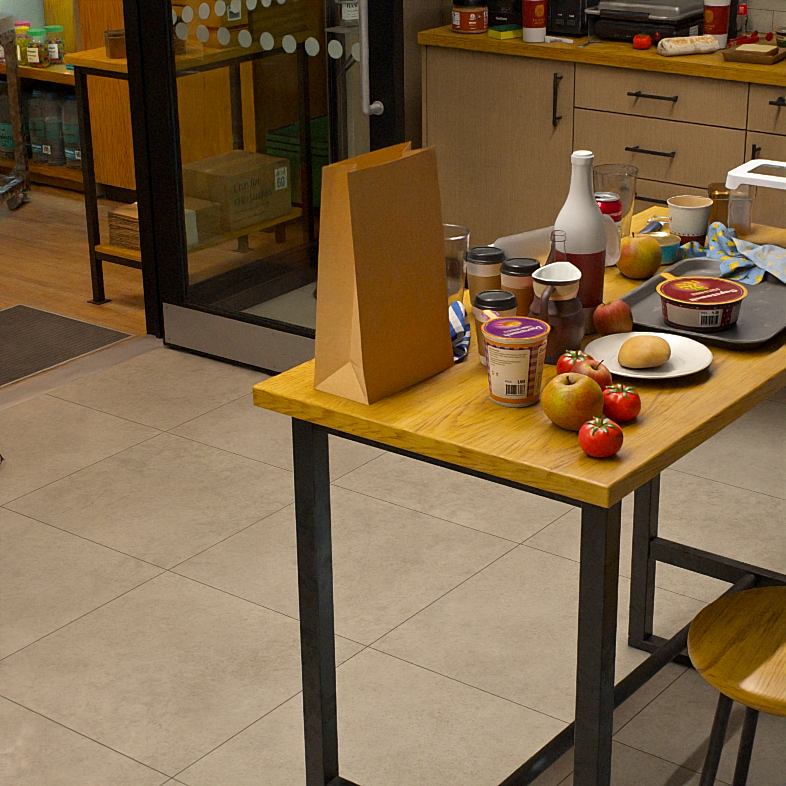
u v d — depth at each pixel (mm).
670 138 5115
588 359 2384
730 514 4154
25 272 6131
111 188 7048
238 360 5162
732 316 2588
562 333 2453
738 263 2836
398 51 4458
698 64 4955
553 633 3620
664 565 3906
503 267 2594
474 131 5558
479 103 5511
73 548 4035
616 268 2918
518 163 5488
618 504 2175
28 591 3835
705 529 4079
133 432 4703
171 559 3973
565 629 3635
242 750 3221
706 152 5054
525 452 2179
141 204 5297
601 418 2153
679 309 2581
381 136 4557
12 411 4864
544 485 2140
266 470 4446
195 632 3648
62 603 3779
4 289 5945
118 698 3402
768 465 4427
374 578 3868
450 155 5649
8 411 4865
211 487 4351
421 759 3183
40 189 7257
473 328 2636
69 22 7419
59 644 3609
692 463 4446
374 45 4477
